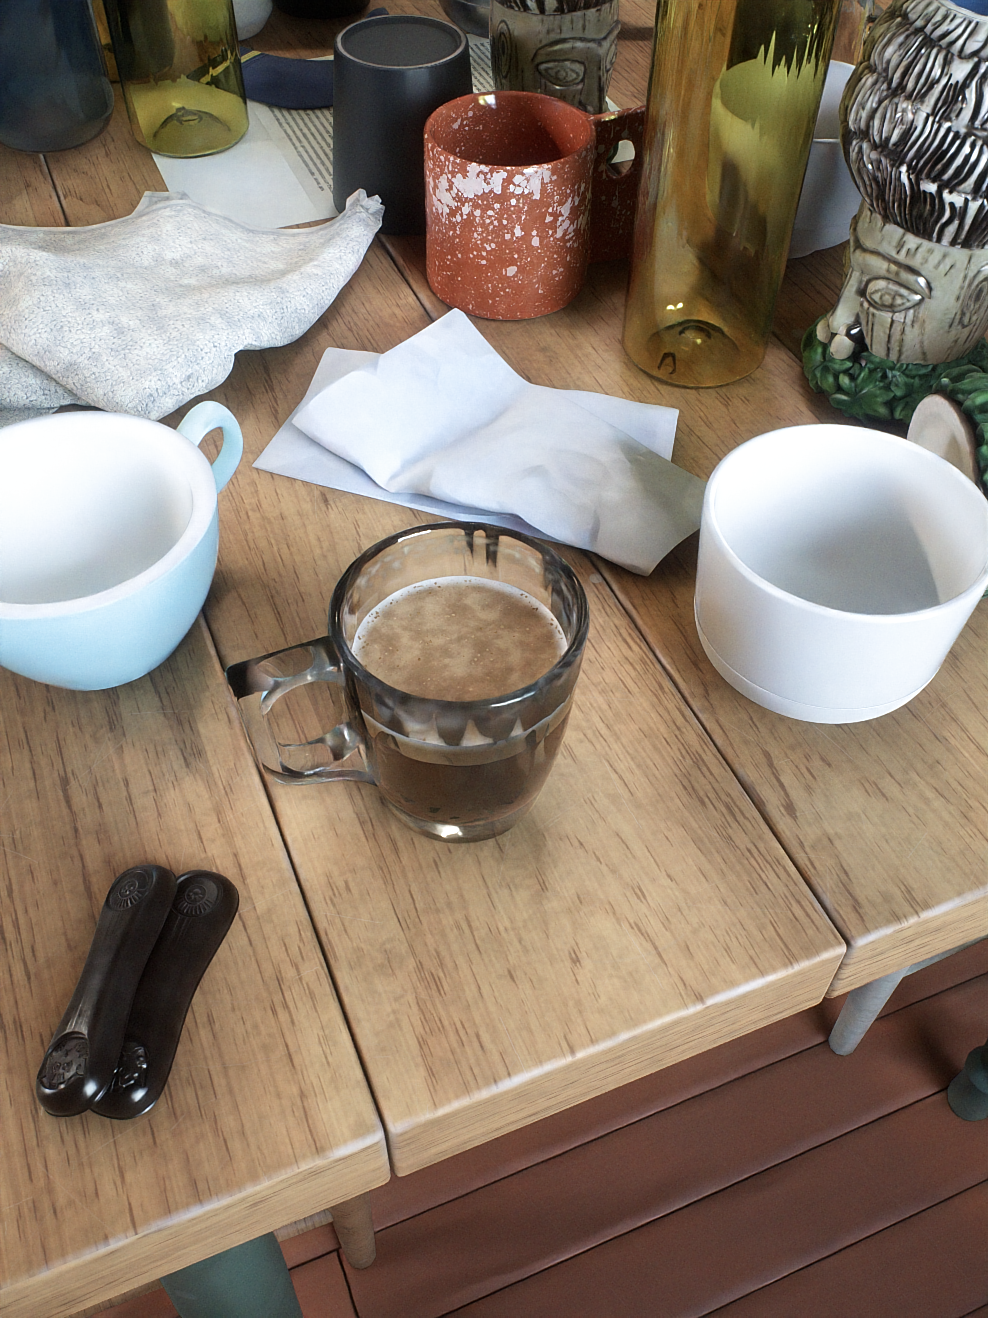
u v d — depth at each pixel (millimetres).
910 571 458
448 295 625
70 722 447
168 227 633
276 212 693
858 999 1069
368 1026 371
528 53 665
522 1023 372
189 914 387
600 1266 1028
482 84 806
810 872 409
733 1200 1065
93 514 481
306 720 449
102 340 541
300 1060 364
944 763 440
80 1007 359
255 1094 357
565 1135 1101
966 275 505
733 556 395
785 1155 1091
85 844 413
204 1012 373
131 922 376
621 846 415
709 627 429
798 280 652
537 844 415
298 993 378
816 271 658
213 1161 344
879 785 433
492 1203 1061
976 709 457
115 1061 350
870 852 414
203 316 562
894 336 535
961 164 454
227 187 711
